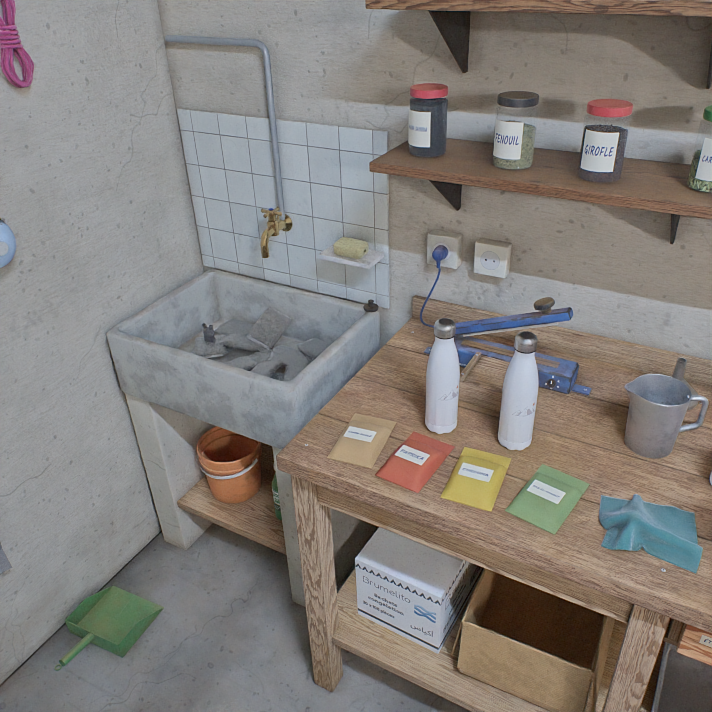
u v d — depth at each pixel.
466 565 1.735
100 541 2.142
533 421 1.382
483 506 1.272
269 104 1.787
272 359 1.968
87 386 1.941
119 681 1.924
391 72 1.610
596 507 1.268
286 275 2.081
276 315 2.105
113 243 1.899
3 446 1.743
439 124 1.446
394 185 1.755
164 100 1.938
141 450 2.136
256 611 2.108
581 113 1.447
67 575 2.051
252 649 1.997
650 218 1.483
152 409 2.000
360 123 1.716
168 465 2.127
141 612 2.114
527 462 1.379
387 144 1.700
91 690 1.904
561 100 1.454
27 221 1.649
